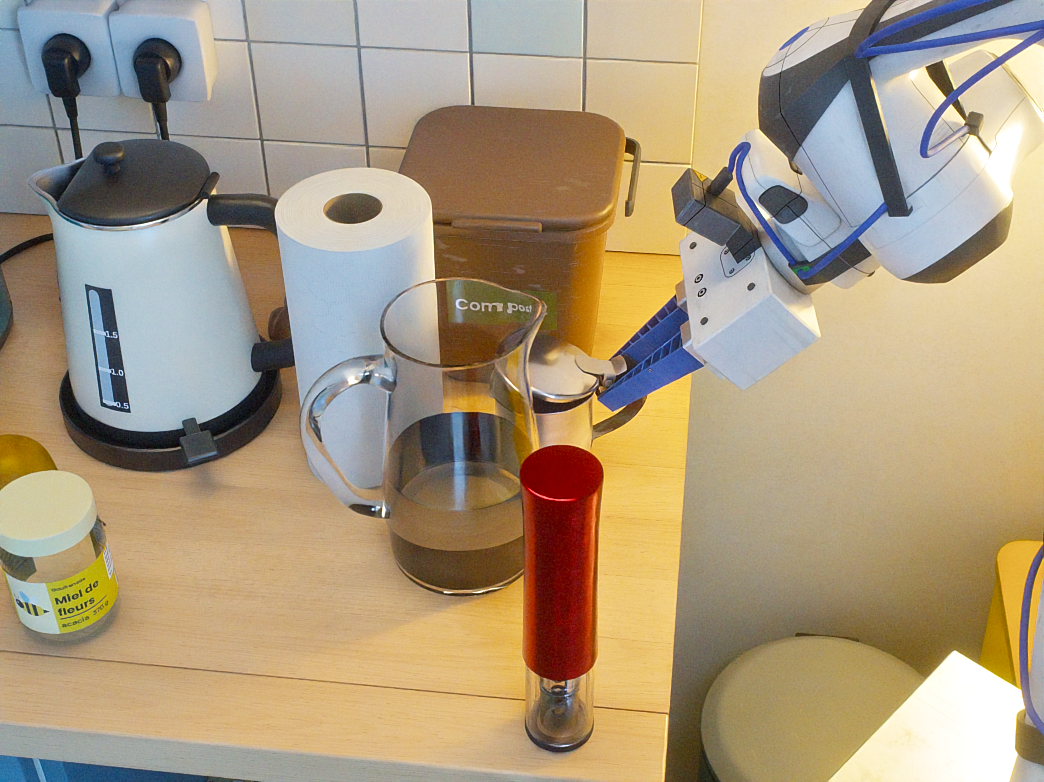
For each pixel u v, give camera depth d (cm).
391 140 140.0
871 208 93.9
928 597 169.4
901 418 154.0
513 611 109.5
